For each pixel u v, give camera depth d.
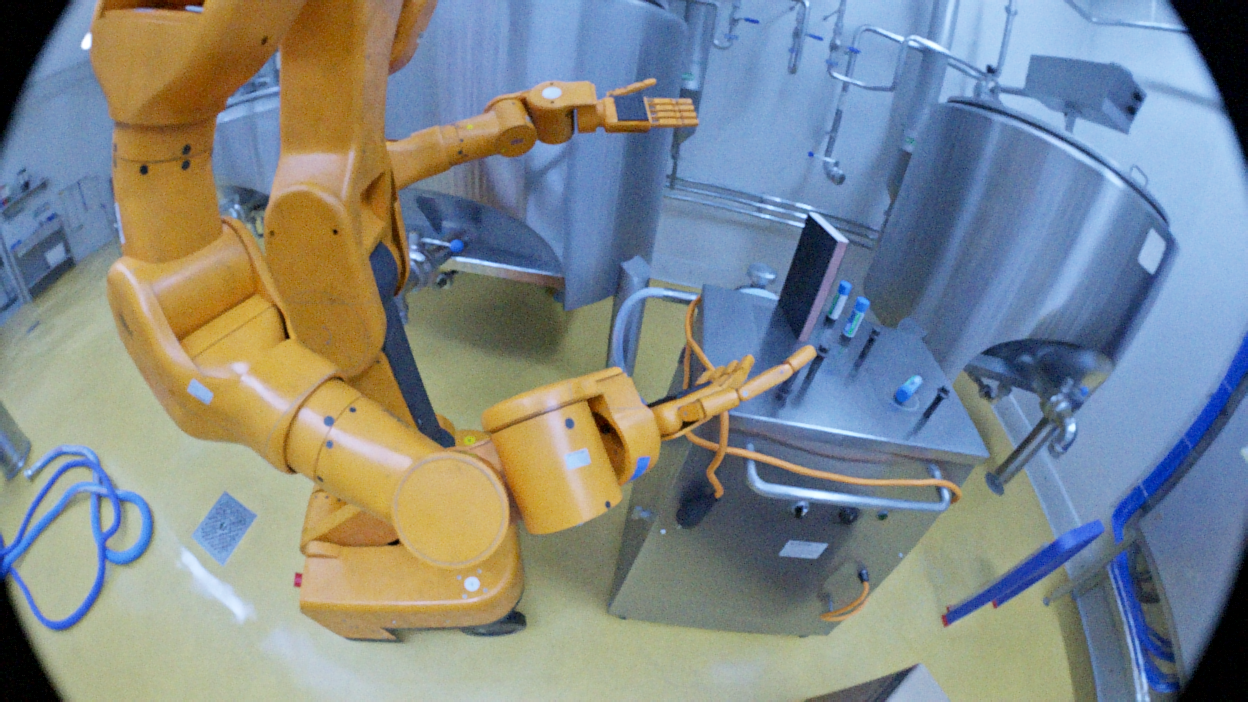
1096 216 0.537
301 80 0.269
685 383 0.703
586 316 2.250
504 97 0.595
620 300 1.265
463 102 0.719
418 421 0.624
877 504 0.510
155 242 0.145
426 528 0.220
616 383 0.312
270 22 0.134
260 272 0.237
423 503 0.223
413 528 0.217
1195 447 0.461
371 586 0.680
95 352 1.333
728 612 0.873
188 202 0.161
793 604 0.824
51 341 1.218
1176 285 0.628
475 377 1.768
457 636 0.923
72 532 0.547
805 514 0.649
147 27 0.065
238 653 0.653
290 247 0.333
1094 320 0.643
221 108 0.154
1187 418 0.534
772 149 2.048
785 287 0.786
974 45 1.274
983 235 0.863
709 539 0.718
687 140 2.130
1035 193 0.673
